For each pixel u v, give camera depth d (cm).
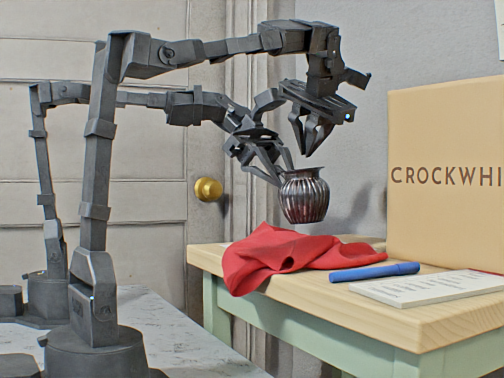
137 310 104.4
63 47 122.6
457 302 53.3
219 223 143.5
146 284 135.2
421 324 47.2
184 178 138.9
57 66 122.1
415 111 78.3
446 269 72.5
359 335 60.6
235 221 140.2
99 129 58.5
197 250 95.1
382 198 111.3
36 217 120.8
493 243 65.3
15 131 118.7
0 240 117.4
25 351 74.8
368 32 114.1
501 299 53.5
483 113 66.5
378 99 112.0
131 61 58.4
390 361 55.6
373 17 112.3
